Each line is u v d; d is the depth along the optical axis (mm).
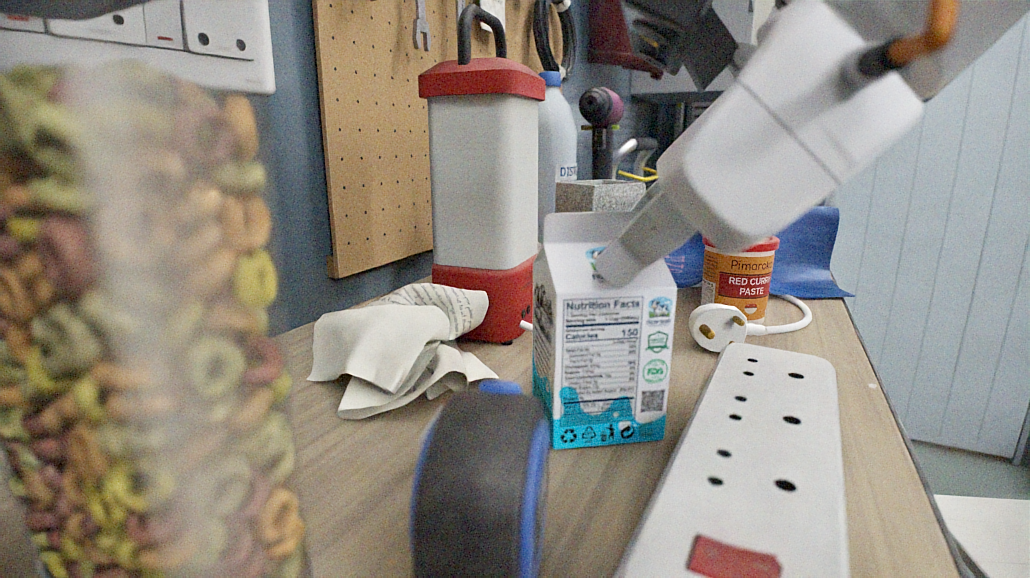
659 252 211
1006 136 1391
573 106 975
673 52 220
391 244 514
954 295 1540
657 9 176
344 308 486
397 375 284
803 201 144
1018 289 1457
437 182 379
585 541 197
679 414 289
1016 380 1507
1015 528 404
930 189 1510
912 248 1567
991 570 364
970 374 1564
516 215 379
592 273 242
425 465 149
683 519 158
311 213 438
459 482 145
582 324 237
